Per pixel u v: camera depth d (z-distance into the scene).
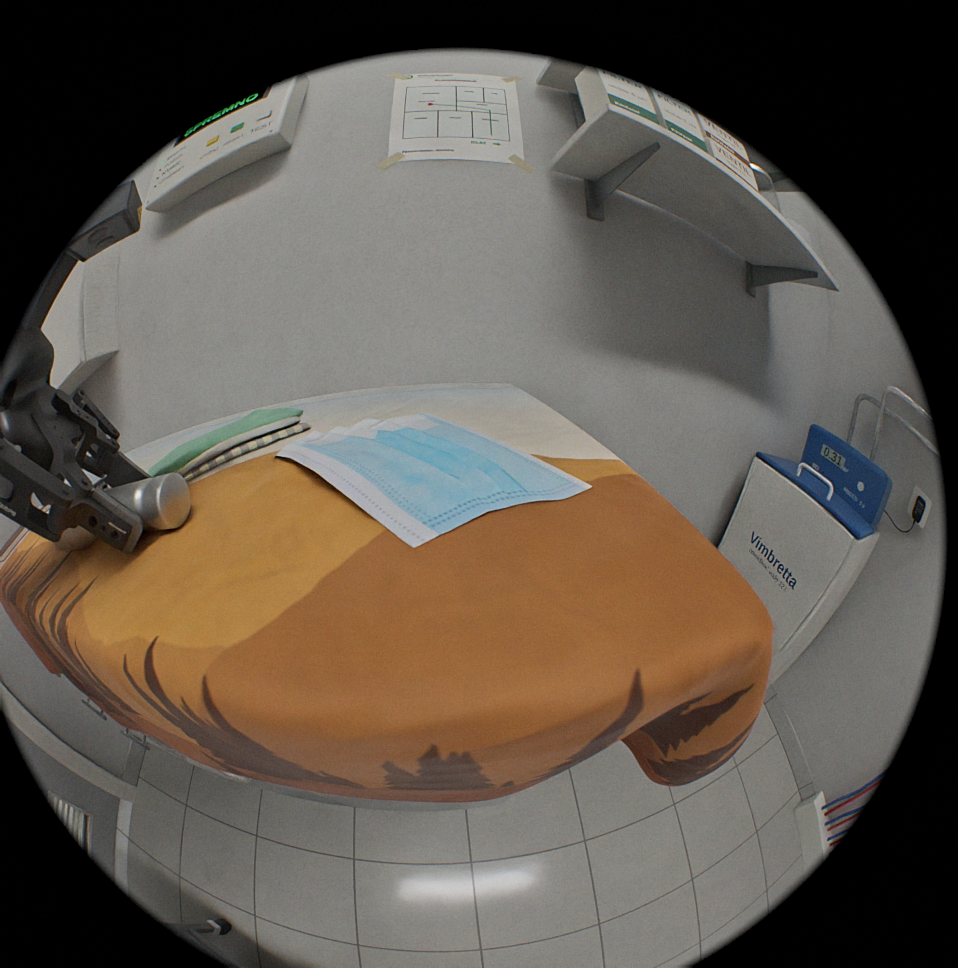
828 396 0.362
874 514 0.201
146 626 0.065
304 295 0.330
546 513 0.126
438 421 0.240
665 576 0.092
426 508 0.124
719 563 0.090
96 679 0.059
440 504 0.126
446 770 0.076
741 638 0.066
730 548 0.574
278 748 0.066
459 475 0.142
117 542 0.086
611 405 0.473
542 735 0.064
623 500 0.134
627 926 0.194
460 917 0.314
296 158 0.152
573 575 0.095
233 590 0.088
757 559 0.480
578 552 0.105
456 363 0.426
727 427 0.491
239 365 0.375
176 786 0.449
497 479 0.142
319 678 0.063
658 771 0.128
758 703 0.076
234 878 0.272
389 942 0.226
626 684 0.063
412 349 0.408
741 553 0.535
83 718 0.273
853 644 0.298
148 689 0.056
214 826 0.396
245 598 0.085
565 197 0.247
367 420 0.236
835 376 0.301
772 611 0.421
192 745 0.094
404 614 0.083
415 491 0.131
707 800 0.458
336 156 0.171
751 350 0.373
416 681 0.065
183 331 0.305
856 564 0.248
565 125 0.129
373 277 0.331
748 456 0.534
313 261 0.298
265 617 0.078
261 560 0.102
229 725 0.060
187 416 0.402
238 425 0.258
